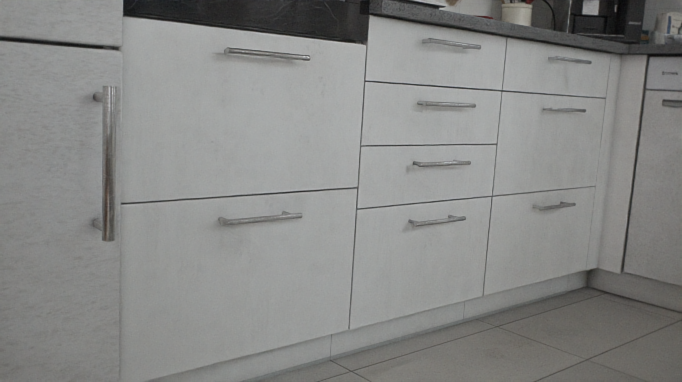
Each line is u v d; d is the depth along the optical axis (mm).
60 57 1097
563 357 1851
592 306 2334
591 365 1806
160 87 1254
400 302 1788
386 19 1601
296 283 1543
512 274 2115
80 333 1190
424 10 1623
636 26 2517
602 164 2381
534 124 2069
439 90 1761
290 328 1552
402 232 1751
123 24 1191
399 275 1769
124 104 1214
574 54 2156
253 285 1464
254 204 1433
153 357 1331
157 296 1316
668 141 2259
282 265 1508
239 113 1375
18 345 1124
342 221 1607
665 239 2284
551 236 2232
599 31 2637
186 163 1314
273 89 1420
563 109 2082
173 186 1303
